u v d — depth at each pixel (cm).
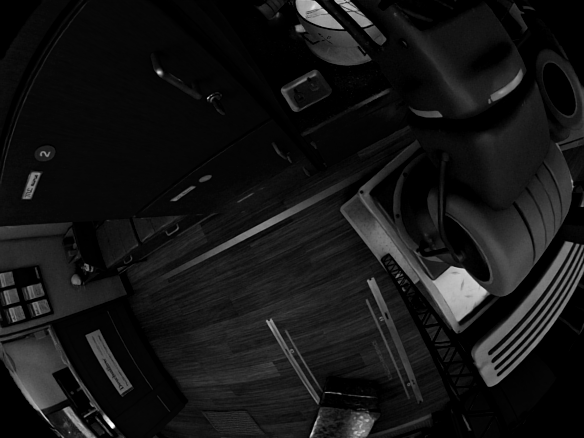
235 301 166.8
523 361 90.2
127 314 187.8
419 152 33.4
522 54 83.7
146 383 159.2
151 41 18.6
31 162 19.8
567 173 8.1
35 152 19.1
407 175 30.4
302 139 78.9
